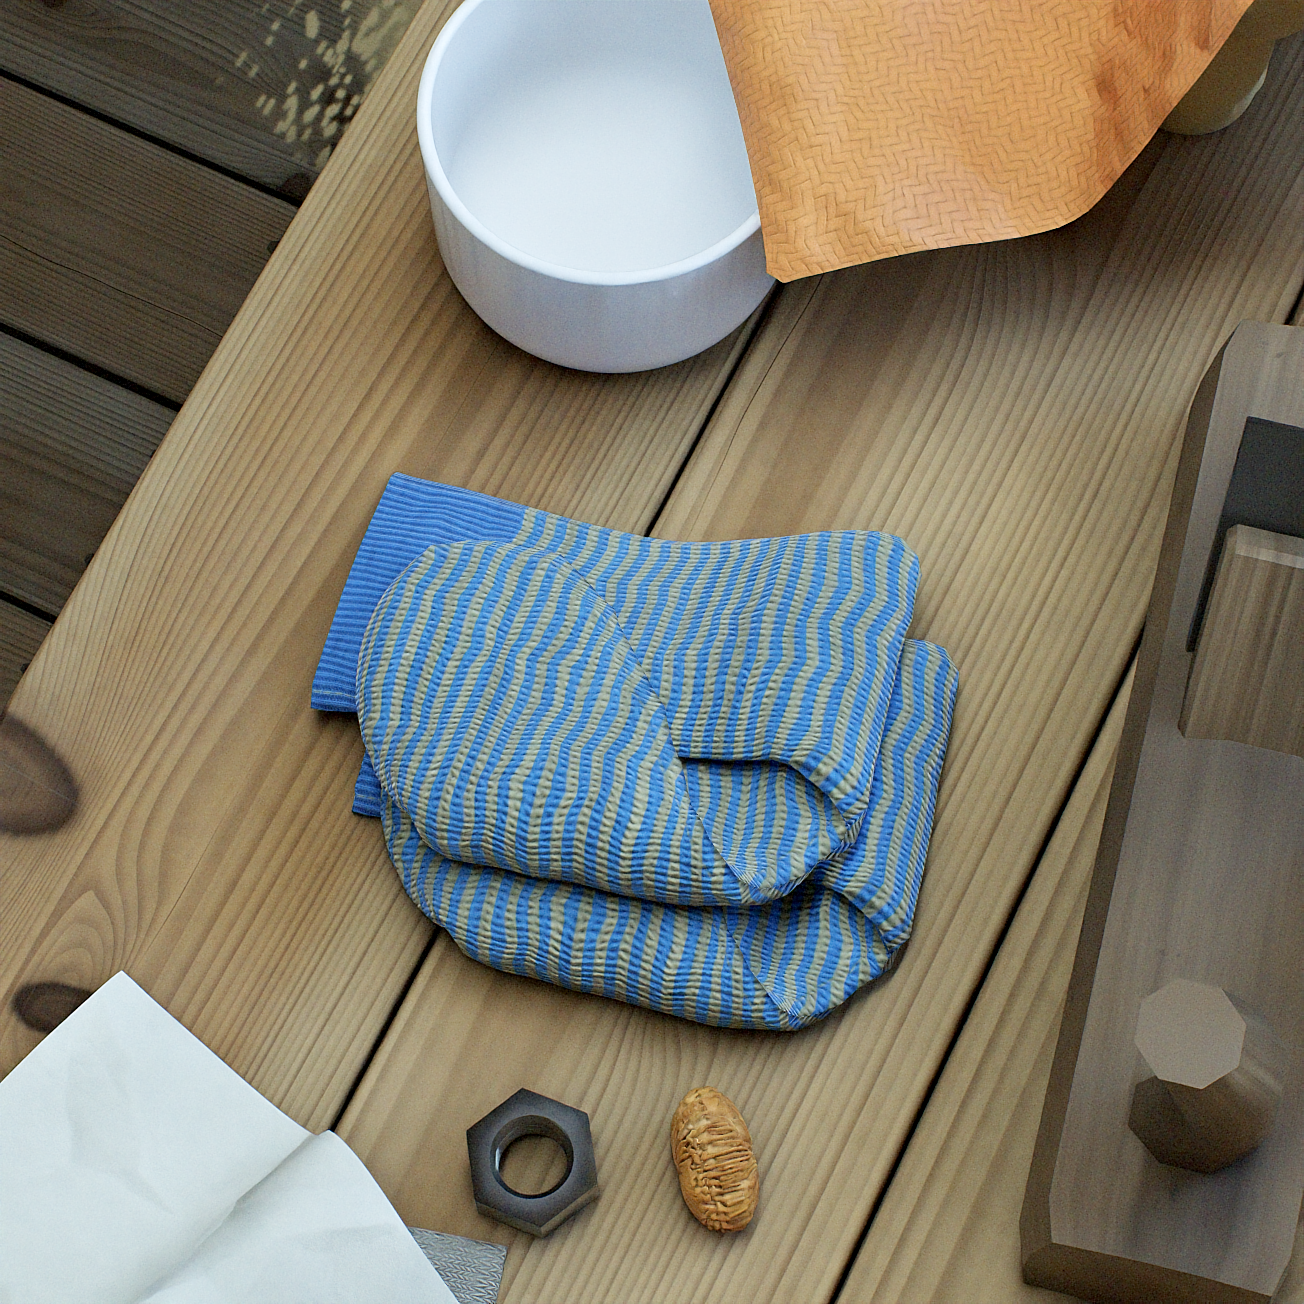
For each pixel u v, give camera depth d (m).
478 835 0.785
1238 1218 0.732
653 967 0.789
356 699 0.818
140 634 0.846
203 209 1.879
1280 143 0.897
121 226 1.875
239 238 1.873
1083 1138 0.739
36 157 1.891
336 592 0.850
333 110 1.900
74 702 0.840
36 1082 0.800
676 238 0.879
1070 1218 0.733
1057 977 0.814
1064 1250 0.737
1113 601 0.850
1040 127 0.804
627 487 0.861
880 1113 0.802
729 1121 0.780
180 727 0.837
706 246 0.878
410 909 0.820
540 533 0.846
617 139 0.890
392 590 0.825
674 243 0.879
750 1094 0.804
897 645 0.805
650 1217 0.793
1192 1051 0.672
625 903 0.793
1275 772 0.768
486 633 0.813
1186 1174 0.734
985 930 0.818
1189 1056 0.671
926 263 0.884
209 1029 0.809
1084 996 0.758
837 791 0.782
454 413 0.868
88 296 1.860
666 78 0.885
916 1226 0.792
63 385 1.840
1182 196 0.892
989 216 0.797
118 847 0.826
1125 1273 0.744
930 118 0.802
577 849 0.778
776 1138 0.800
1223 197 0.891
